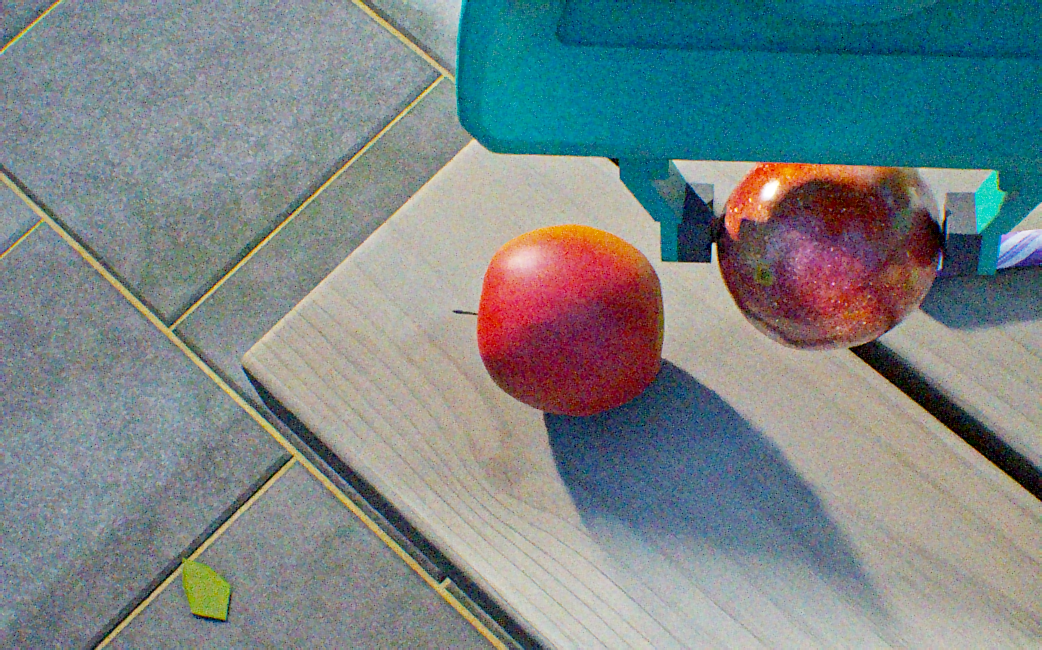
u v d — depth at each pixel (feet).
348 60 5.381
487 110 1.779
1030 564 2.085
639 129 1.780
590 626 2.118
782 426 2.183
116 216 5.273
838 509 2.136
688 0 1.689
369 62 5.370
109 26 5.528
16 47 5.539
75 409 5.050
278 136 5.311
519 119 1.787
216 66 5.428
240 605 4.782
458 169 2.368
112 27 5.525
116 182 5.316
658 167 1.841
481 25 1.699
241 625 4.761
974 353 2.188
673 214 1.884
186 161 5.315
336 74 5.368
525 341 2.061
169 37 5.487
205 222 5.230
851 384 2.193
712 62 1.721
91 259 5.251
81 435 5.018
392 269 2.324
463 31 1.712
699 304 2.256
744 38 1.709
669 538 2.147
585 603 2.129
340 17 5.442
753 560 2.125
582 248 2.081
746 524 2.142
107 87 5.445
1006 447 2.156
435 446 2.225
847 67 1.708
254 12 5.485
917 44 1.693
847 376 2.197
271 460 4.923
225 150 5.314
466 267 2.313
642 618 2.114
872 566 2.105
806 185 1.858
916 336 2.205
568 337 2.049
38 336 5.150
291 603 4.767
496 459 2.210
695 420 2.199
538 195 2.340
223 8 5.504
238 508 4.902
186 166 5.309
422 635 4.693
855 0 1.608
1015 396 2.162
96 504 4.934
